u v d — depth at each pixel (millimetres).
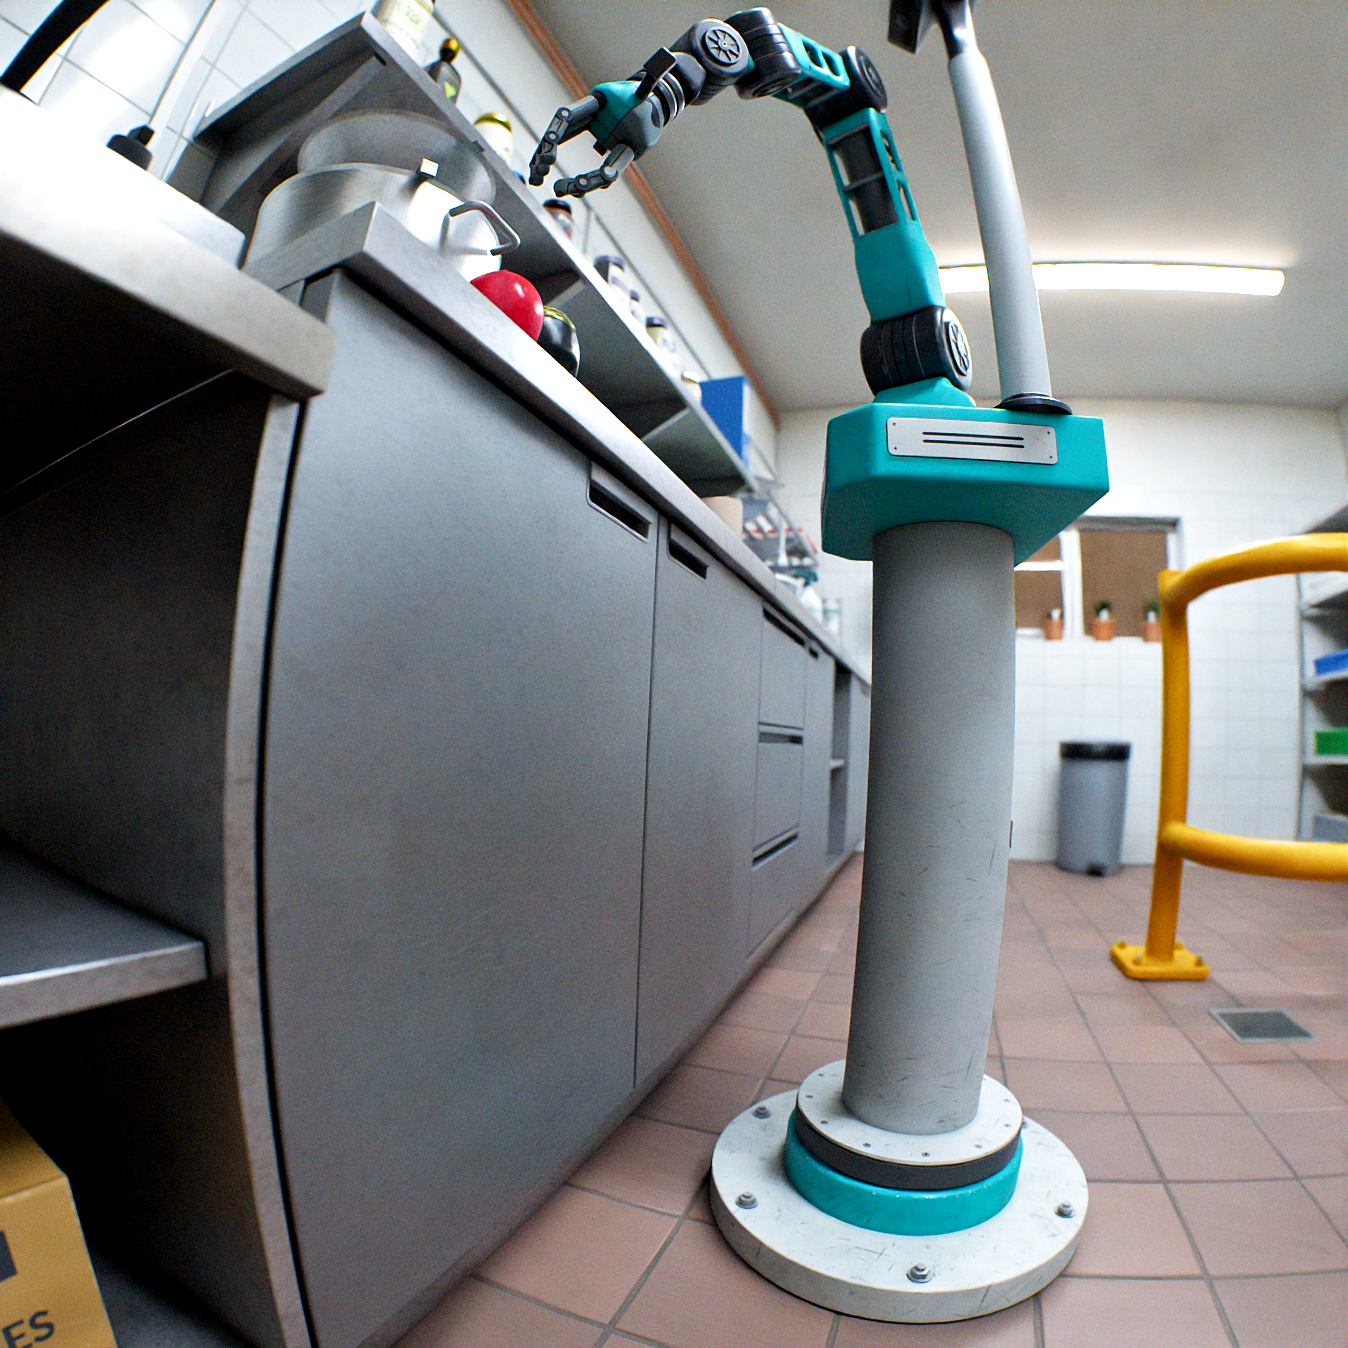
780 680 1483
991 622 708
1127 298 2427
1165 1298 479
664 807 876
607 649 719
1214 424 3072
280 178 835
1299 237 1743
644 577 802
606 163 528
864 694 3181
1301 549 1108
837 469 651
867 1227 624
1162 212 1873
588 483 666
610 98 494
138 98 589
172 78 614
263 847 337
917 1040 685
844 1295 542
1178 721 1562
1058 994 1441
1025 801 3374
